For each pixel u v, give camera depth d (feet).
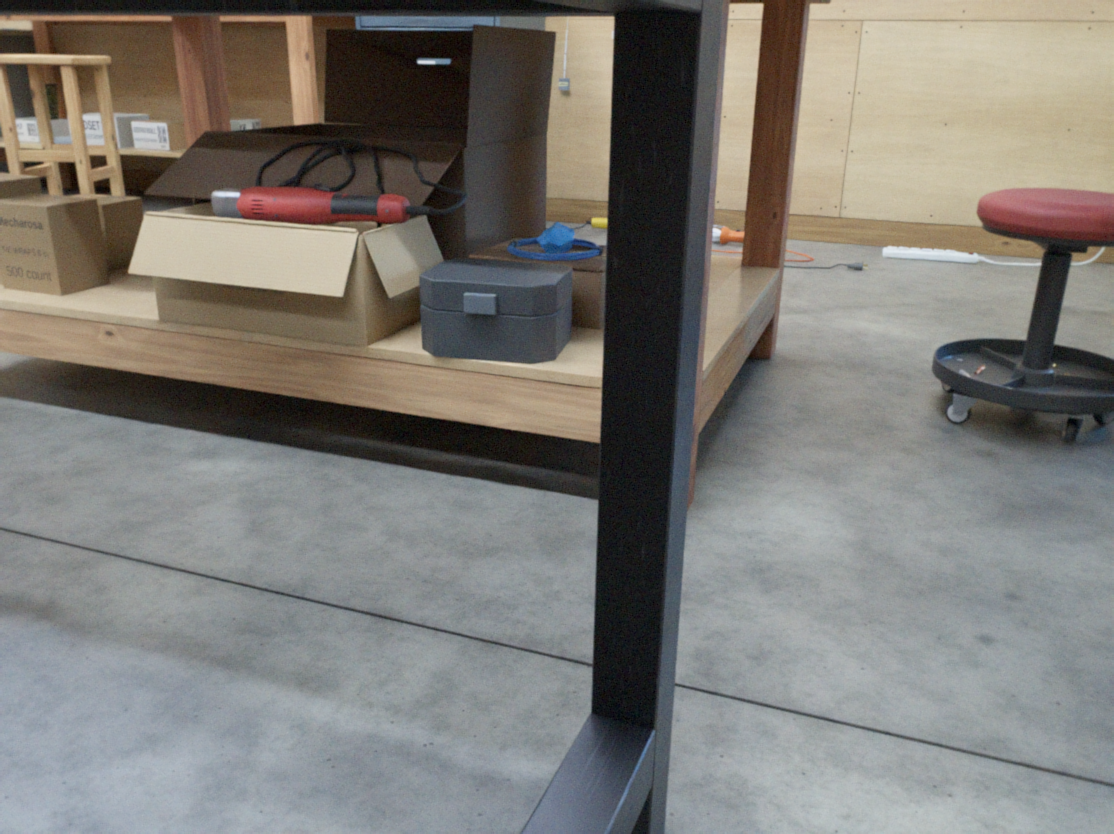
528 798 2.965
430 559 4.363
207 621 3.857
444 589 4.119
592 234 12.515
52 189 12.493
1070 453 5.692
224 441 5.644
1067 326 8.482
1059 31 10.642
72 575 4.176
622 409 1.938
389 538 4.546
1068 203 5.460
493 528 4.660
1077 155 10.975
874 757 3.167
